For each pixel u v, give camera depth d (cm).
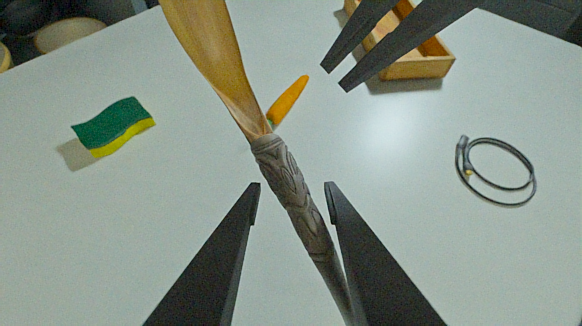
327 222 41.7
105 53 60.0
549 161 51.0
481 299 37.0
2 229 38.2
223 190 43.6
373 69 13.1
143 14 69.1
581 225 44.1
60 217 39.6
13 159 44.3
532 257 40.7
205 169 45.5
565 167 50.5
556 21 110.8
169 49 62.1
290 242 39.7
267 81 58.3
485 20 78.1
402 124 53.9
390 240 40.8
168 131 49.3
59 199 41.1
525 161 50.0
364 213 42.9
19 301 33.6
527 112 58.0
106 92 53.7
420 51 65.8
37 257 36.5
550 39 74.6
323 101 56.0
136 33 64.6
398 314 7.6
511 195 46.4
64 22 87.3
